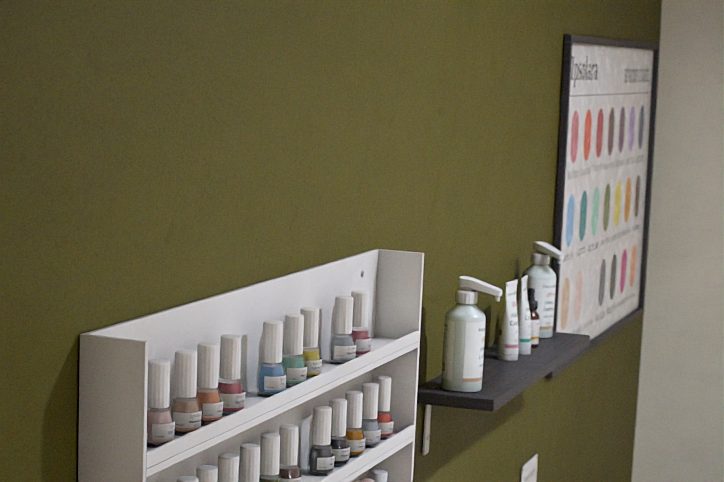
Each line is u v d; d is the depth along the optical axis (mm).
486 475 2812
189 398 1602
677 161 4049
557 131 3091
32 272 1377
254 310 1806
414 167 2311
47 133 1381
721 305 4045
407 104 2261
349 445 2040
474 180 2596
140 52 1526
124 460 1453
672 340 4094
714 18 3986
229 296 1741
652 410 4127
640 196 3914
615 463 3929
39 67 1360
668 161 4057
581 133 3262
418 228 2350
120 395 1448
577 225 3292
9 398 1356
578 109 3221
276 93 1834
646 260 3996
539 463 3177
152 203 1575
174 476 1647
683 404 4099
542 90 2960
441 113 2408
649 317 4108
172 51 1587
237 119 1743
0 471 1350
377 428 2102
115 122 1492
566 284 3242
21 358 1370
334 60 1991
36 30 1350
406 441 2154
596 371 3616
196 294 1683
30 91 1350
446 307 2509
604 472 3808
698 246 4051
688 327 4078
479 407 2337
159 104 1571
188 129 1635
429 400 2361
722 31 3982
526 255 2944
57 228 1410
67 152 1416
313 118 1943
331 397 2052
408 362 2174
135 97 1524
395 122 2220
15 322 1357
